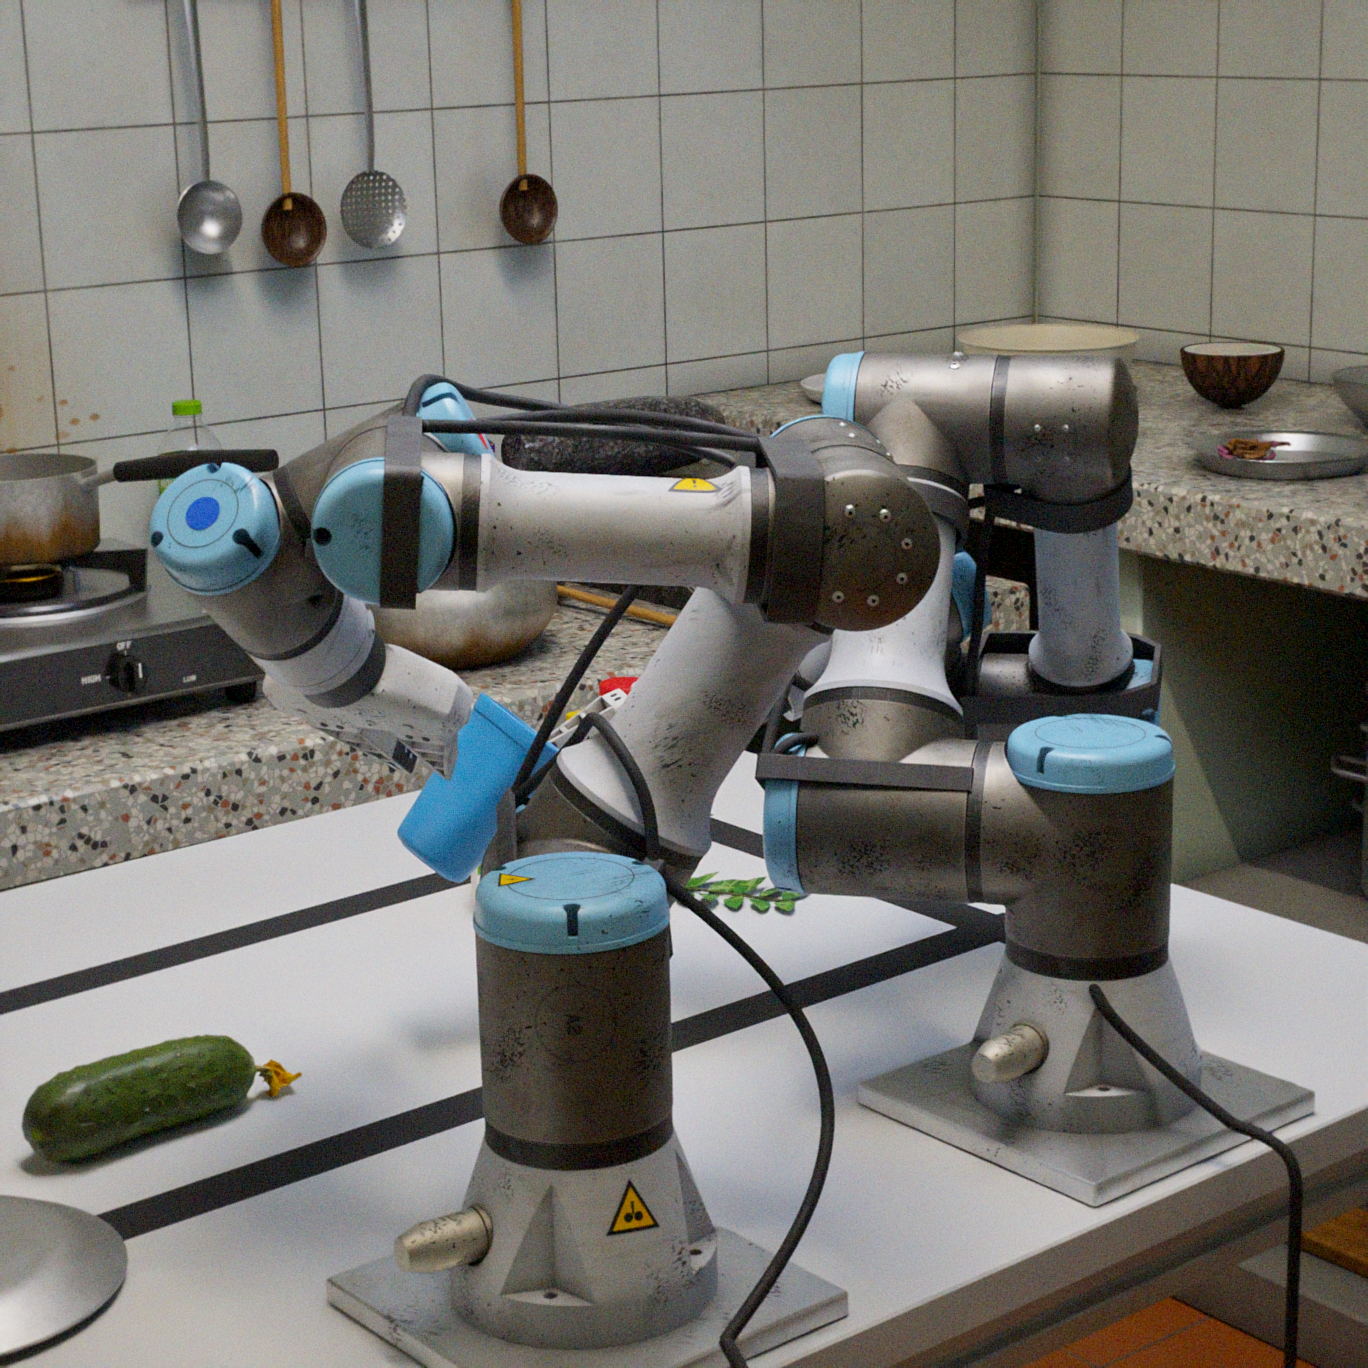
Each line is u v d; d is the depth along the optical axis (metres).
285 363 2.793
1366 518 2.364
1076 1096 1.453
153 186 2.665
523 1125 1.242
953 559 1.552
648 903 1.230
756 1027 1.651
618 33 2.970
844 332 3.253
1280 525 2.422
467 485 1.207
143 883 1.941
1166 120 3.217
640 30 2.987
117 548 2.531
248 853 2.001
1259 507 2.440
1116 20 3.251
